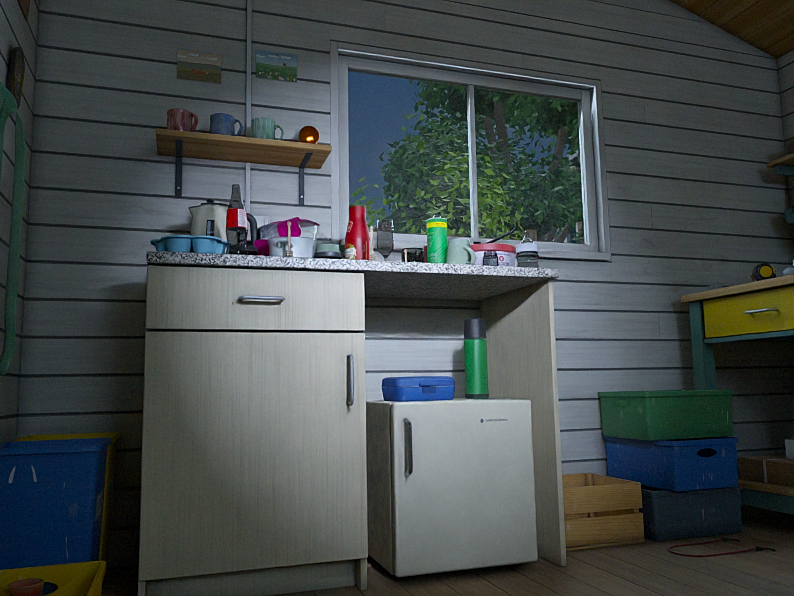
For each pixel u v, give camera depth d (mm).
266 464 1735
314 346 1814
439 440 1901
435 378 2046
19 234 835
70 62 2209
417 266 1918
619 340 2760
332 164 2455
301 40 2477
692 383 2846
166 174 2262
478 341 2179
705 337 2699
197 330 1847
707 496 2357
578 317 2707
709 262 2957
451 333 2521
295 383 1785
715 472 2329
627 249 2826
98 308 2143
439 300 2523
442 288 2238
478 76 2742
